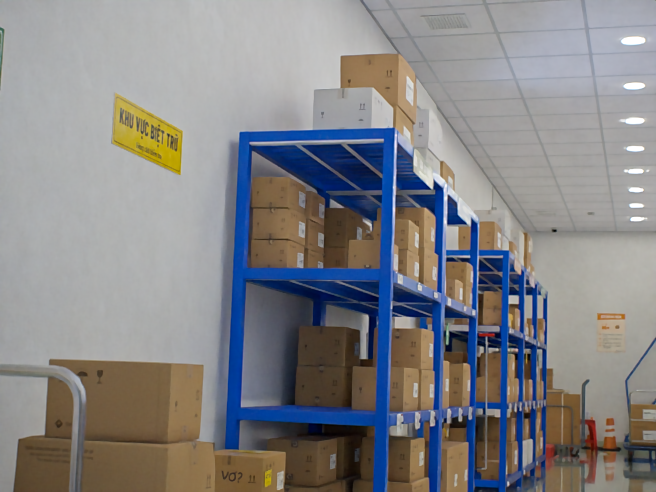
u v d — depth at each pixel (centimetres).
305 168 566.2
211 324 473.0
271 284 521.5
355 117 492.2
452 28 770.0
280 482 426.0
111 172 383.2
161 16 423.0
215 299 477.4
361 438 596.6
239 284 481.3
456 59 846.5
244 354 512.5
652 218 1592.2
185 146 445.6
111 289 383.4
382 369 459.8
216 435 478.8
